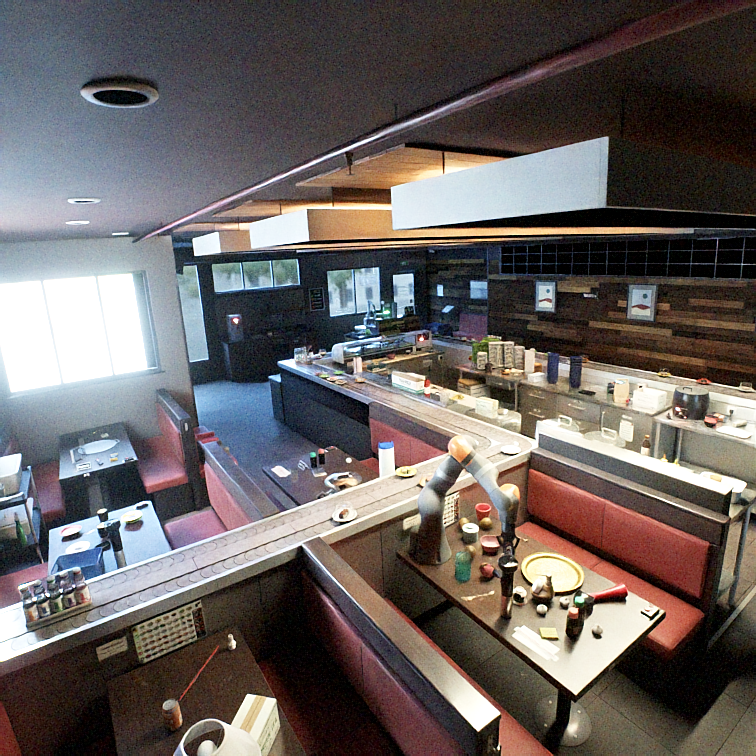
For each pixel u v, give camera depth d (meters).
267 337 10.815
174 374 6.197
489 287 10.318
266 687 2.104
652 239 6.713
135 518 3.515
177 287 6.025
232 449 6.789
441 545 2.908
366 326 11.741
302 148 1.671
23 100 0.993
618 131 1.600
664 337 7.390
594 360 8.507
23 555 4.179
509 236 3.909
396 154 1.792
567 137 1.676
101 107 1.090
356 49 0.875
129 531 3.433
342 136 1.534
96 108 1.093
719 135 1.673
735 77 1.062
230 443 7.018
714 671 2.814
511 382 6.395
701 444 5.001
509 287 9.855
